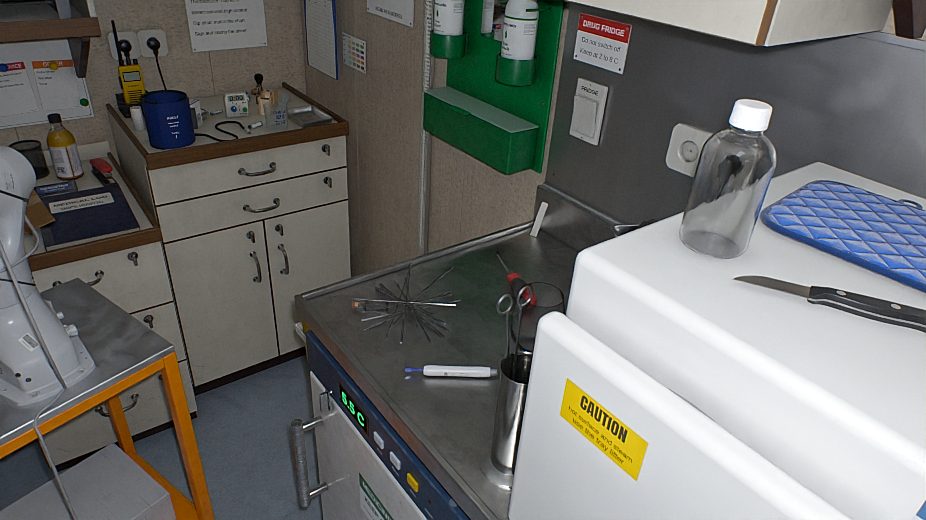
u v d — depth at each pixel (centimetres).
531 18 122.9
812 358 43.7
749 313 48.1
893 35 79.8
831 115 88.8
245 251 194.5
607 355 51.0
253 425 203.8
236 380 221.2
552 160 137.5
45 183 180.4
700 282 51.6
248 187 185.4
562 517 60.6
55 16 155.0
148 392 182.7
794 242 59.1
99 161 182.6
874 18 77.7
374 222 218.0
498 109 144.8
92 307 129.7
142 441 194.9
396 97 183.7
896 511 38.1
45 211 161.0
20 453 187.5
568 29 123.7
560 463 58.4
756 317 47.7
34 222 157.2
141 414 184.6
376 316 110.1
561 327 54.1
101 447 181.2
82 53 165.9
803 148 93.3
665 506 48.5
